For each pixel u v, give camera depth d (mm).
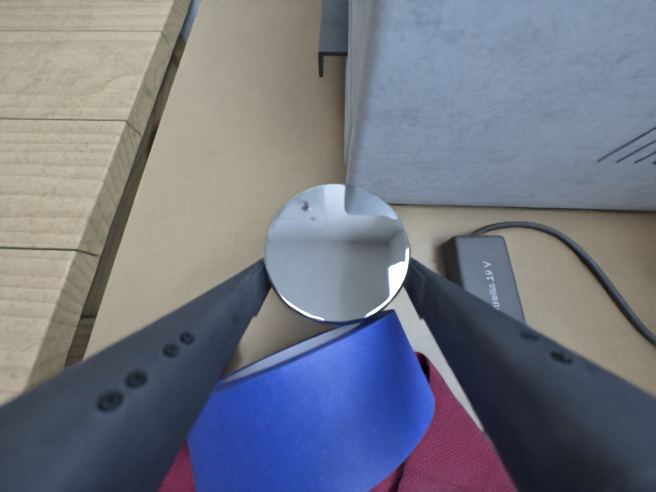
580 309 200
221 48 304
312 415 78
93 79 287
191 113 269
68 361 250
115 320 198
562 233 216
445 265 208
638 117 120
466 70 100
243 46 305
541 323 197
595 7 78
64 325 210
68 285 213
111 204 252
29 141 257
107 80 286
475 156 153
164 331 64
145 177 242
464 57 95
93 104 274
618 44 89
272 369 86
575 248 212
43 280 209
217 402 84
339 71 290
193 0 408
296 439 76
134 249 218
